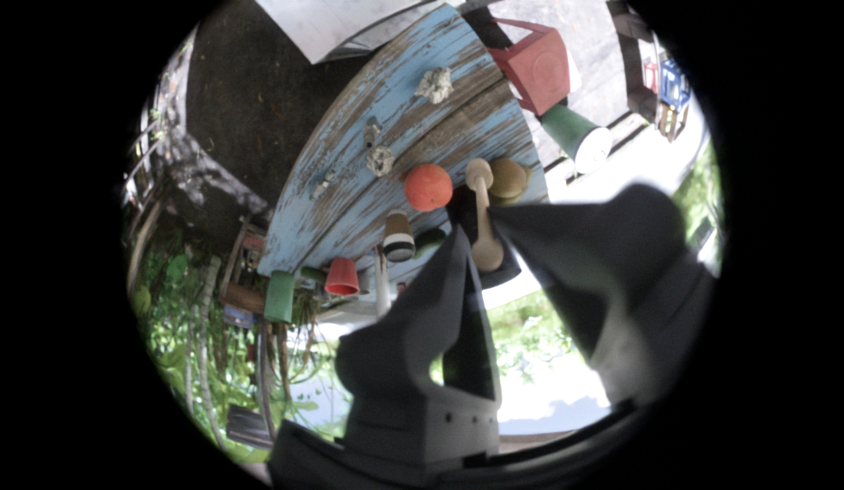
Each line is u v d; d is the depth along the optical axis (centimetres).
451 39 15.7
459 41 15.9
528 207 5.3
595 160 67.0
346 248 50.7
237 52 29.0
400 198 38.5
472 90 22.1
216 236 126.1
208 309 107.6
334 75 62.5
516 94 80.3
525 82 41.2
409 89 21.3
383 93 21.3
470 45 16.4
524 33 49.0
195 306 106.6
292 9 7.5
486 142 30.0
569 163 118.4
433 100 20.4
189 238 107.8
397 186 35.8
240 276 189.2
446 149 30.5
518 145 30.9
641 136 83.4
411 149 29.8
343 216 40.0
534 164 35.4
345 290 56.1
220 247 138.1
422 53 17.2
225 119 54.4
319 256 52.3
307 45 13.1
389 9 11.7
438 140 28.9
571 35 41.1
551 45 28.7
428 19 13.1
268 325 160.8
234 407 44.3
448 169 34.1
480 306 6.1
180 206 76.8
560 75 36.9
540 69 36.6
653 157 105.3
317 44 13.5
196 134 47.5
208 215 101.6
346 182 32.8
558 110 78.6
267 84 52.8
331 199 35.4
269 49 38.3
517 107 24.4
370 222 43.2
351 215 40.2
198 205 88.3
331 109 21.4
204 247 126.8
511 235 6.3
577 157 71.4
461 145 30.1
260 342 79.0
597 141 60.7
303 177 29.6
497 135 28.9
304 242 45.5
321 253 51.1
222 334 96.4
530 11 36.6
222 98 43.8
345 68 61.1
